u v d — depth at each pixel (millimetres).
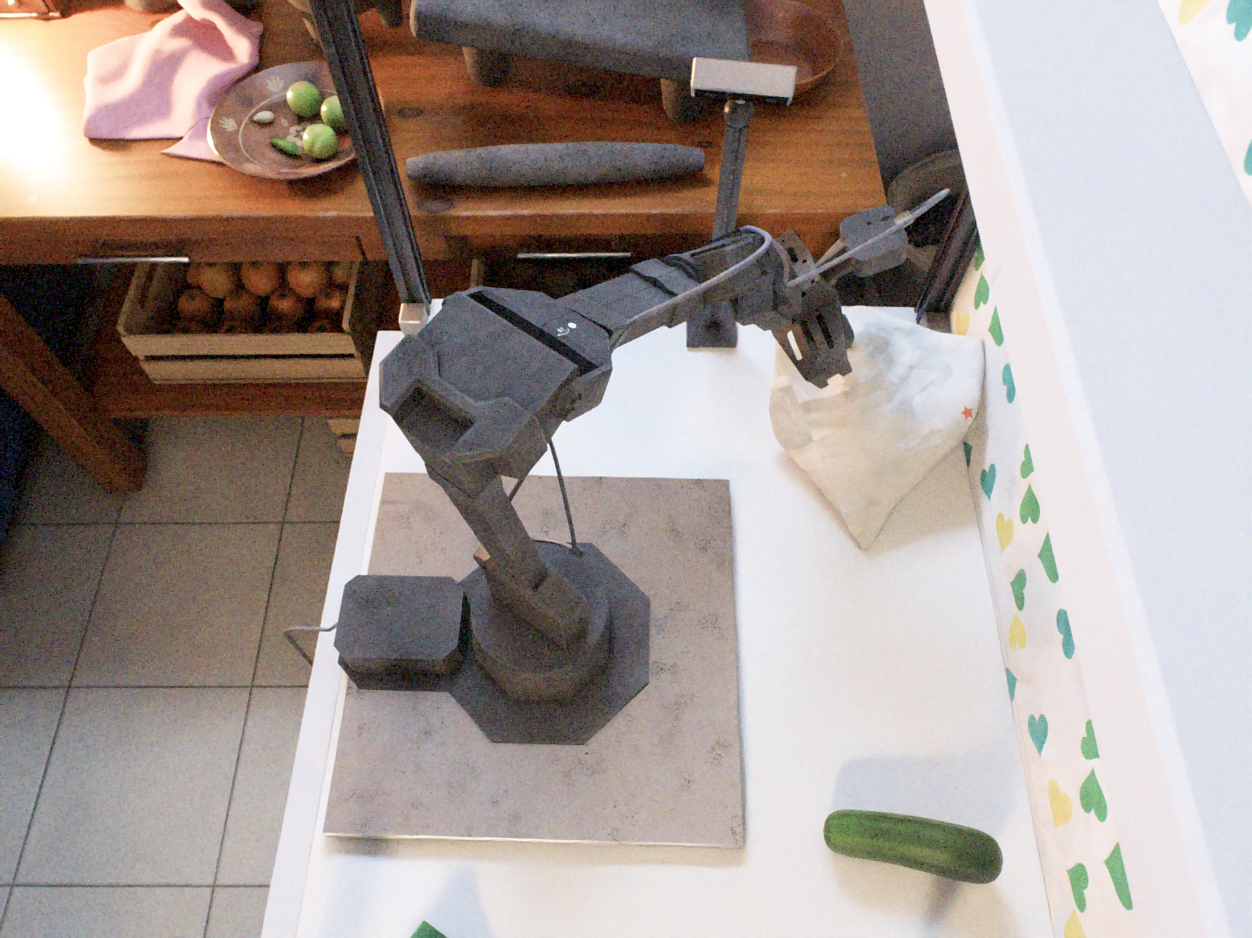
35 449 1874
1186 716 99
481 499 551
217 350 1597
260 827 1508
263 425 1900
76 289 1972
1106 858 696
